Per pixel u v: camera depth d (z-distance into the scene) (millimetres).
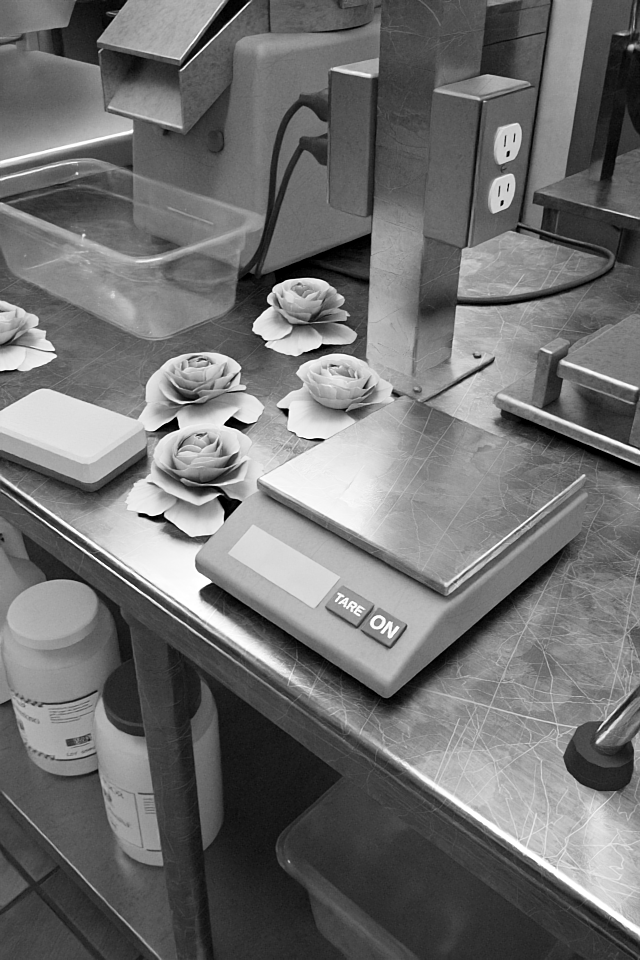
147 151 1079
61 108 1337
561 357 778
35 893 1431
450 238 768
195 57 906
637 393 730
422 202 781
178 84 956
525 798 499
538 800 498
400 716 544
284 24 956
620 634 602
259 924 1131
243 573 608
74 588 1250
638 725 484
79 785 1292
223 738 1361
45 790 1285
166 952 1102
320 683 565
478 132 713
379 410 715
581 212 2511
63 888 1438
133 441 746
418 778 512
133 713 1075
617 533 688
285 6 947
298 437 793
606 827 485
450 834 508
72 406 773
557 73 3097
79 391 854
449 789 503
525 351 927
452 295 863
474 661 581
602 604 625
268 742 1356
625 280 1076
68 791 1284
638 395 732
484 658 583
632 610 620
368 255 1133
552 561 661
